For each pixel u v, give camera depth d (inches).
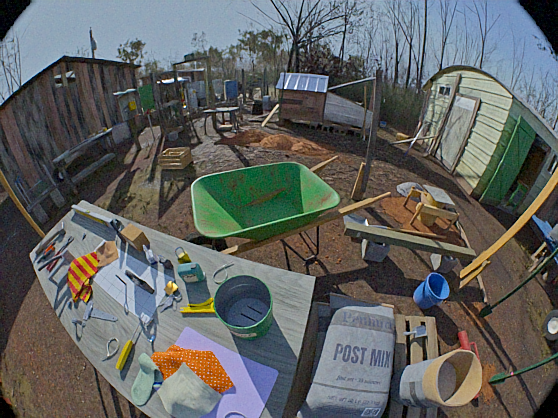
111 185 97.35
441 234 67.25
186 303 18.89
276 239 48.52
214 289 20.61
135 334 14.92
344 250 62.42
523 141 45.89
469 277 39.47
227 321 17.60
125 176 105.72
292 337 16.65
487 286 43.02
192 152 128.77
